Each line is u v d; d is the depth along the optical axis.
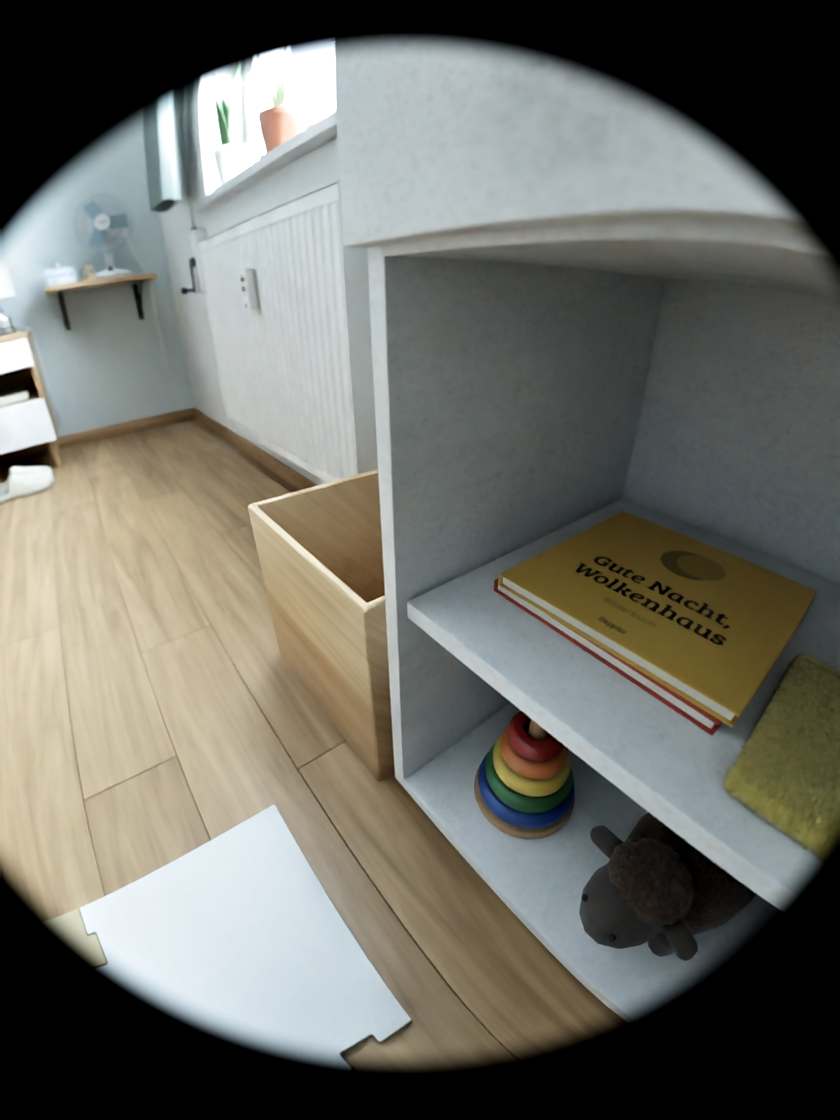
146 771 0.612
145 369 2.144
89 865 0.489
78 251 1.751
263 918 0.447
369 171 0.214
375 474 0.787
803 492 0.408
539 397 0.398
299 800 0.582
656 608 0.342
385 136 0.196
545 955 0.419
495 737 0.575
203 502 1.419
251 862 0.501
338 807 0.574
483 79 0.146
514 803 0.447
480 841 0.461
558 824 0.460
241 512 1.349
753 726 0.270
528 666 0.326
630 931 0.284
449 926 0.450
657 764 0.253
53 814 0.542
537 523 0.479
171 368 2.217
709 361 0.441
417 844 0.531
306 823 0.555
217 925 0.438
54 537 1.239
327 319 0.859
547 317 0.363
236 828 0.537
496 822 0.466
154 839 0.527
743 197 0.102
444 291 0.294
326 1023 0.360
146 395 2.196
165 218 1.827
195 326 1.913
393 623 0.409
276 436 1.273
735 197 0.104
